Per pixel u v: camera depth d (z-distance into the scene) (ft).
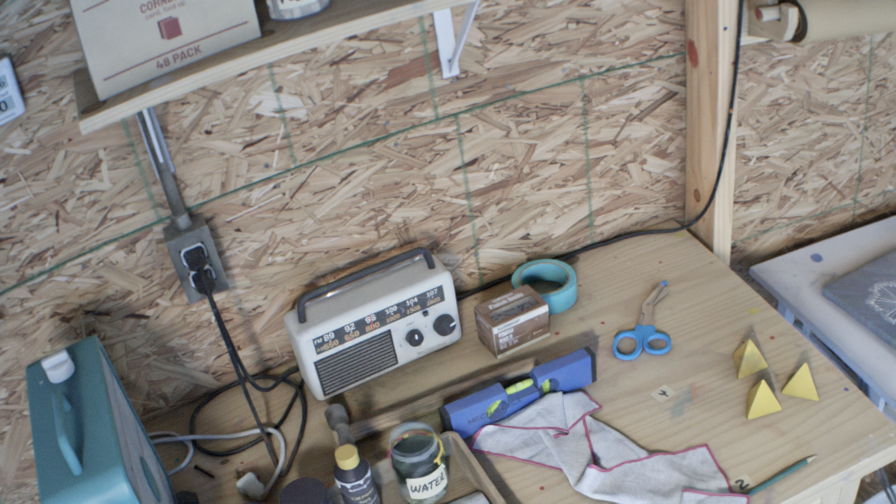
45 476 2.969
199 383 4.537
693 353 4.419
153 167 3.644
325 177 4.065
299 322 4.163
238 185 3.896
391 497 4.029
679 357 4.410
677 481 3.898
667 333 4.525
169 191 3.660
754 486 3.875
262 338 4.527
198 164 3.735
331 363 4.288
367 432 4.236
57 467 2.989
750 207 5.345
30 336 3.900
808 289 5.247
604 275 4.861
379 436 4.284
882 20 4.138
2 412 4.087
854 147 5.343
